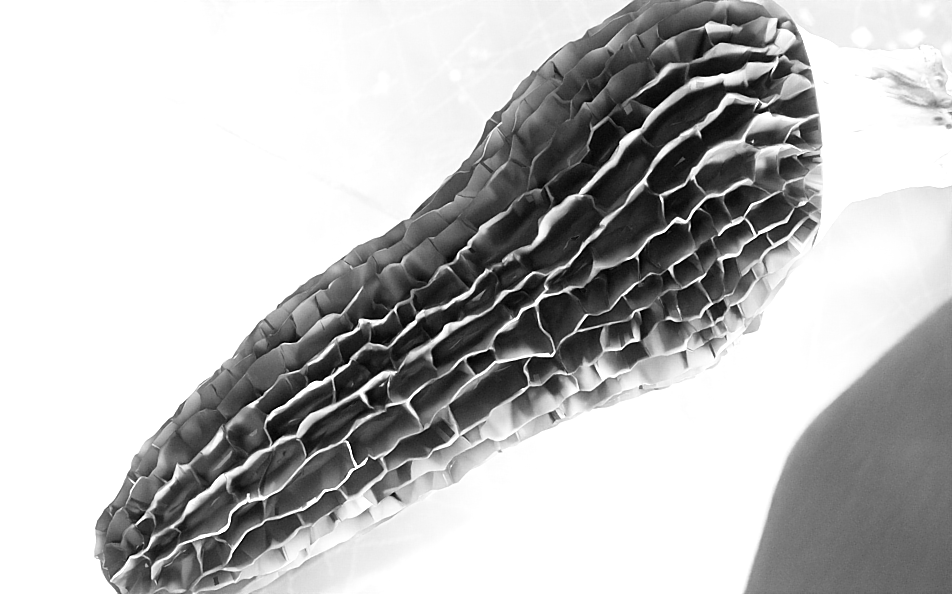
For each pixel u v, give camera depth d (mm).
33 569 163
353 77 172
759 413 165
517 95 156
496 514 163
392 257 154
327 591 162
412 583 162
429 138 170
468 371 151
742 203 148
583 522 163
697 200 146
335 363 152
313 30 173
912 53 159
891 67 158
